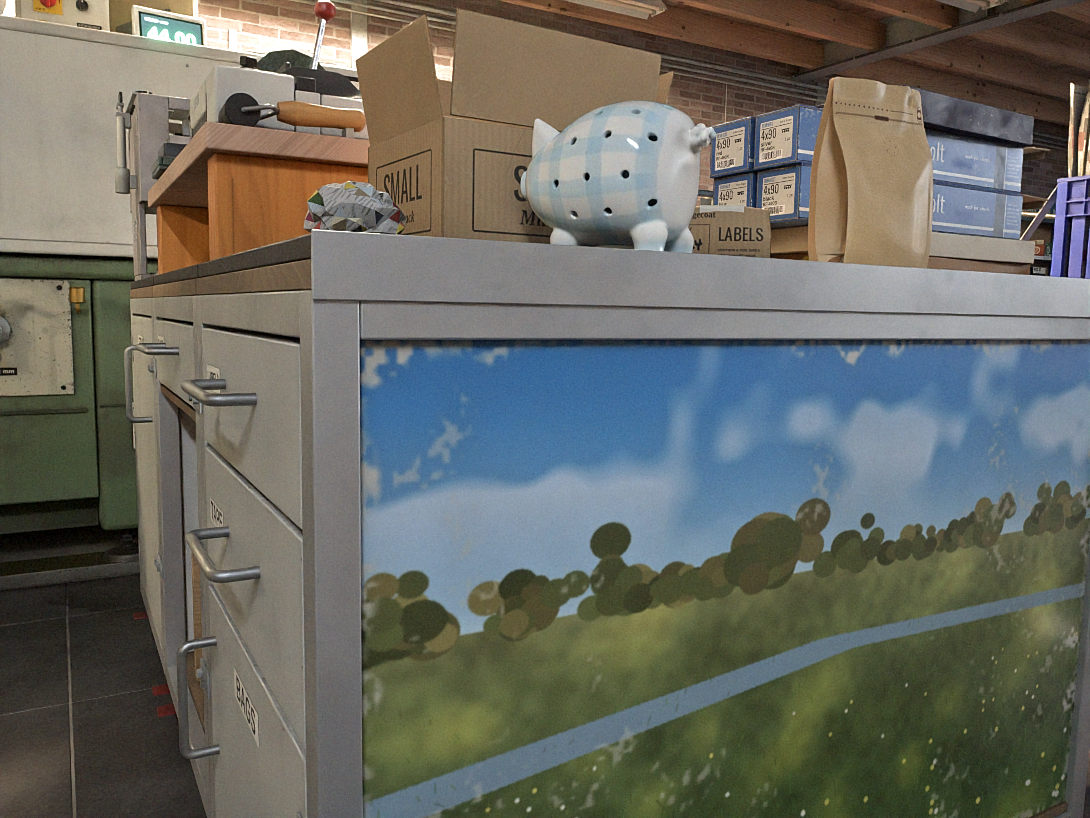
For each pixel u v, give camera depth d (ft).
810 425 2.422
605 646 2.146
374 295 1.722
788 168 3.820
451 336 1.825
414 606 1.877
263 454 2.123
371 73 2.899
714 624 2.321
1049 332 2.908
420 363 1.825
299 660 1.875
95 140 7.317
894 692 2.738
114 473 7.800
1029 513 3.008
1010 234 4.539
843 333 2.412
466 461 1.902
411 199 2.769
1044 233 29.589
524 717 2.049
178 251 5.007
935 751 2.881
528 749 2.065
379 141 2.973
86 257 7.849
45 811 4.072
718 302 2.164
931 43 20.032
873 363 2.525
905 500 2.664
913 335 2.561
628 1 17.147
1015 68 23.490
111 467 7.782
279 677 2.064
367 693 1.844
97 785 4.303
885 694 2.716
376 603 1.832
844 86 3.070
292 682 1.944
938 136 4.175
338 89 3.886
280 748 2.088
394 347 1.792
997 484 2.895
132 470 7.872
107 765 4.493
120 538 8.043
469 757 1.986
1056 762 3.278
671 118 2.252
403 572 1.856
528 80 2.669
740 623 2.369
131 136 5.592
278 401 1.954
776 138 3.840
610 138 2.229
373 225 2.074
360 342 1.755
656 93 2.935
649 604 2.202
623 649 2.176
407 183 2.790
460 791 1.983
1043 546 3.074
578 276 1.953
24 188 7.099
